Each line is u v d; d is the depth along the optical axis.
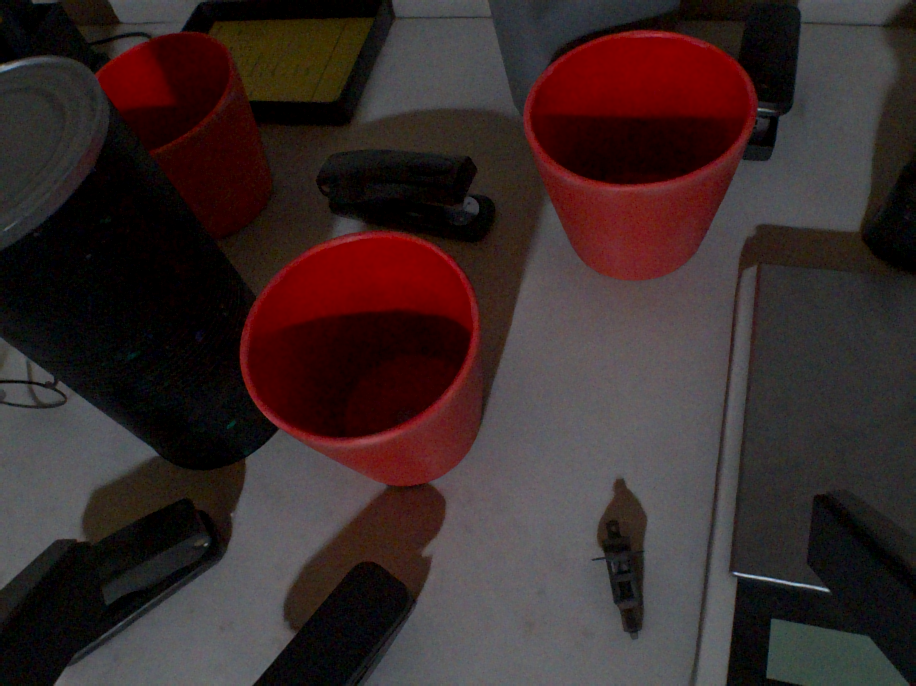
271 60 0.569
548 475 0.373
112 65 0.456
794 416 0.337
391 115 0.521
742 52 0.425
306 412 0.362
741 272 0.407
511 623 0.342
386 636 0.316
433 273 0.346
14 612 0.083
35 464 0.437
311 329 0.370
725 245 0.418
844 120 0.444
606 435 0.378
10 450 0.446
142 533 0.358
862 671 0.286
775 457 0.330
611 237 0.372
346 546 0.376
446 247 0.455
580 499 0.364
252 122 0.457
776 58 0.419
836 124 0.443
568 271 0.429
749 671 0.295
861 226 0.407
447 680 0.336
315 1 0.570
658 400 0.381
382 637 0.314
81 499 0.419
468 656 0.339
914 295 0.353
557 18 0.392
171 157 0.410
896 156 0.424
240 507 0.398
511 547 0.360
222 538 0.391
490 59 0.529
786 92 0.399
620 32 0.377
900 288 0.356
